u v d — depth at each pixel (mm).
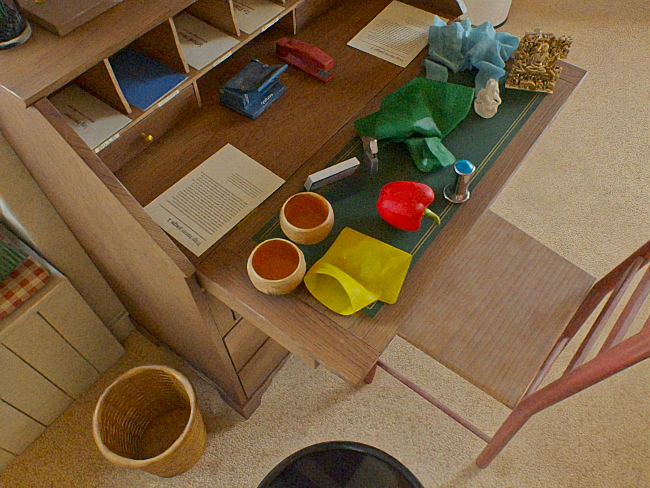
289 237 839
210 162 967
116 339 1499
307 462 1073
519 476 1378
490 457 1293
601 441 1428
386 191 852
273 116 1037
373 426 1450
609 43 2415
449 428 1447
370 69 1118
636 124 2117
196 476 1377
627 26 2489
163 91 970
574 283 1187
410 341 1116
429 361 1555
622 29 2475
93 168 739
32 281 1132
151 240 798
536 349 1098
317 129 1017
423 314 1144
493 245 1245
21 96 687
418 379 1524
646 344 682
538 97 1070
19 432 1356
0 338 1113
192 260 849
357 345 768
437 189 933
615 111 2160
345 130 1016
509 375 1067
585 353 924
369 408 1477
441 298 1166
